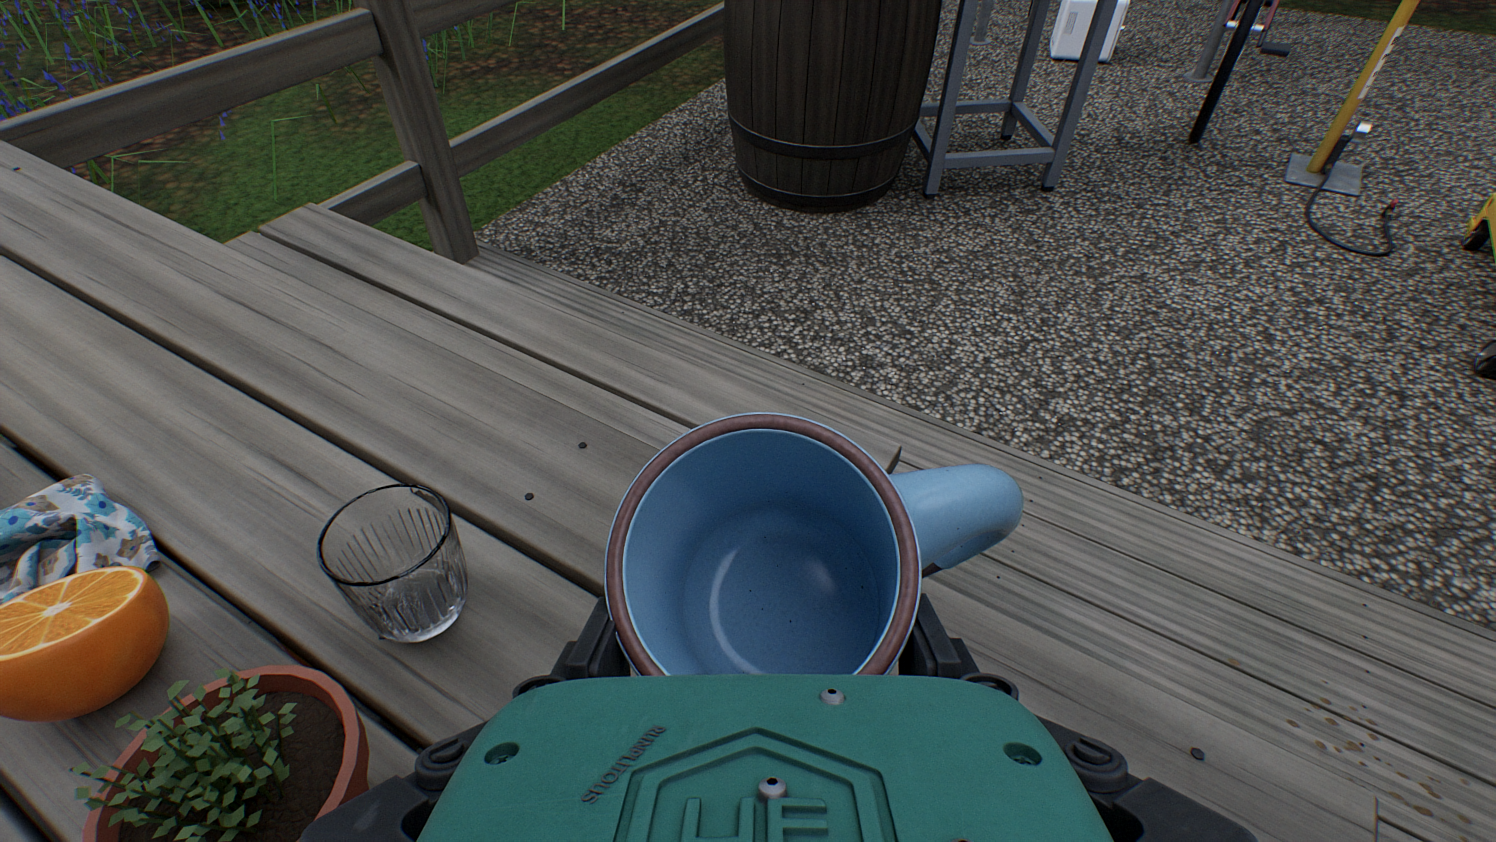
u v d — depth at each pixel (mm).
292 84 1671
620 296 2108
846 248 2279
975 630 540
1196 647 1343
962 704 132
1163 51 3375
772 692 136
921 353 1923
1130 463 1651
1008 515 216
